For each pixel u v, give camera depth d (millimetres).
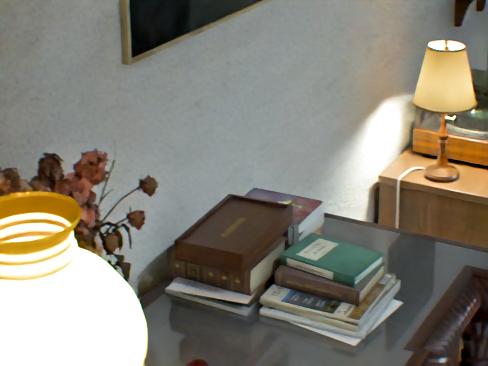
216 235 2006
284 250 2073
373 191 3144
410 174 3094
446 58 2909
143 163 2029
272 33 2429
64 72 1774
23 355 1118
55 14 1730
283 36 2480
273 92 2474
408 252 2187
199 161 2216
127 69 1938
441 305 1976
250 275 1945
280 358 1821
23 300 1147
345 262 1971
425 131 3183
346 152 2917
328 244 2044
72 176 1438
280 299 1949
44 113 1742
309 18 2592
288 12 2486
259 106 2421
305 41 2589
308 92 2645
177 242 1973
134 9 1908
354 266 1955
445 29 3553
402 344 1852
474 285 2077
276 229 2049
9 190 1411
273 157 2521
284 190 2599
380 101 3095
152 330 1918
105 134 1905
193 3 2084
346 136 2901
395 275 2094
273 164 2526
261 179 2481
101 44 1856
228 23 2243
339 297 1932
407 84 3284
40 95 1726
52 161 1567
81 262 1216
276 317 1945
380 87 3080
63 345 1132
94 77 1851
